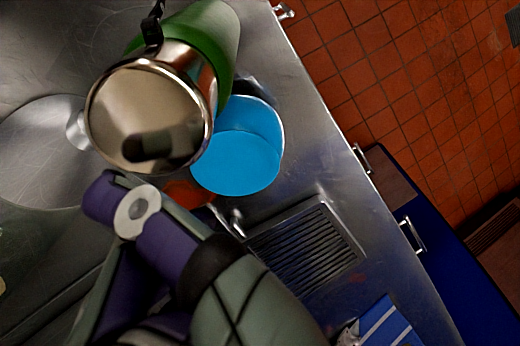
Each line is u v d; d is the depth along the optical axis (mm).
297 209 389
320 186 409
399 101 1441
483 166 1667
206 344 61
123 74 111
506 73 1627
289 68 381
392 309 475
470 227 1643
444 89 1508
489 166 1683
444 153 1561
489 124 1634
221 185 295
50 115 273
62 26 303
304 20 1281
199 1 318
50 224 317
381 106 1417
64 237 323
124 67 112
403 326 486
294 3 1264
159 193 92
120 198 91
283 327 64
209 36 178
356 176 423
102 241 334
